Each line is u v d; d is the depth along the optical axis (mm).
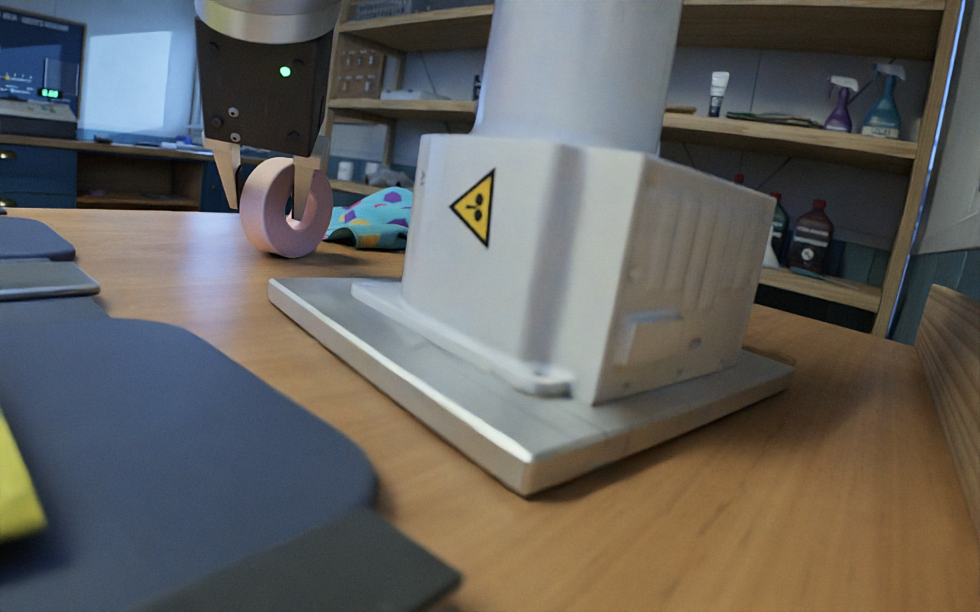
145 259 300
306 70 256
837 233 1636
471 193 183
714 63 1833
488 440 134
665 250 162
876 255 1568
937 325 331
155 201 2855
